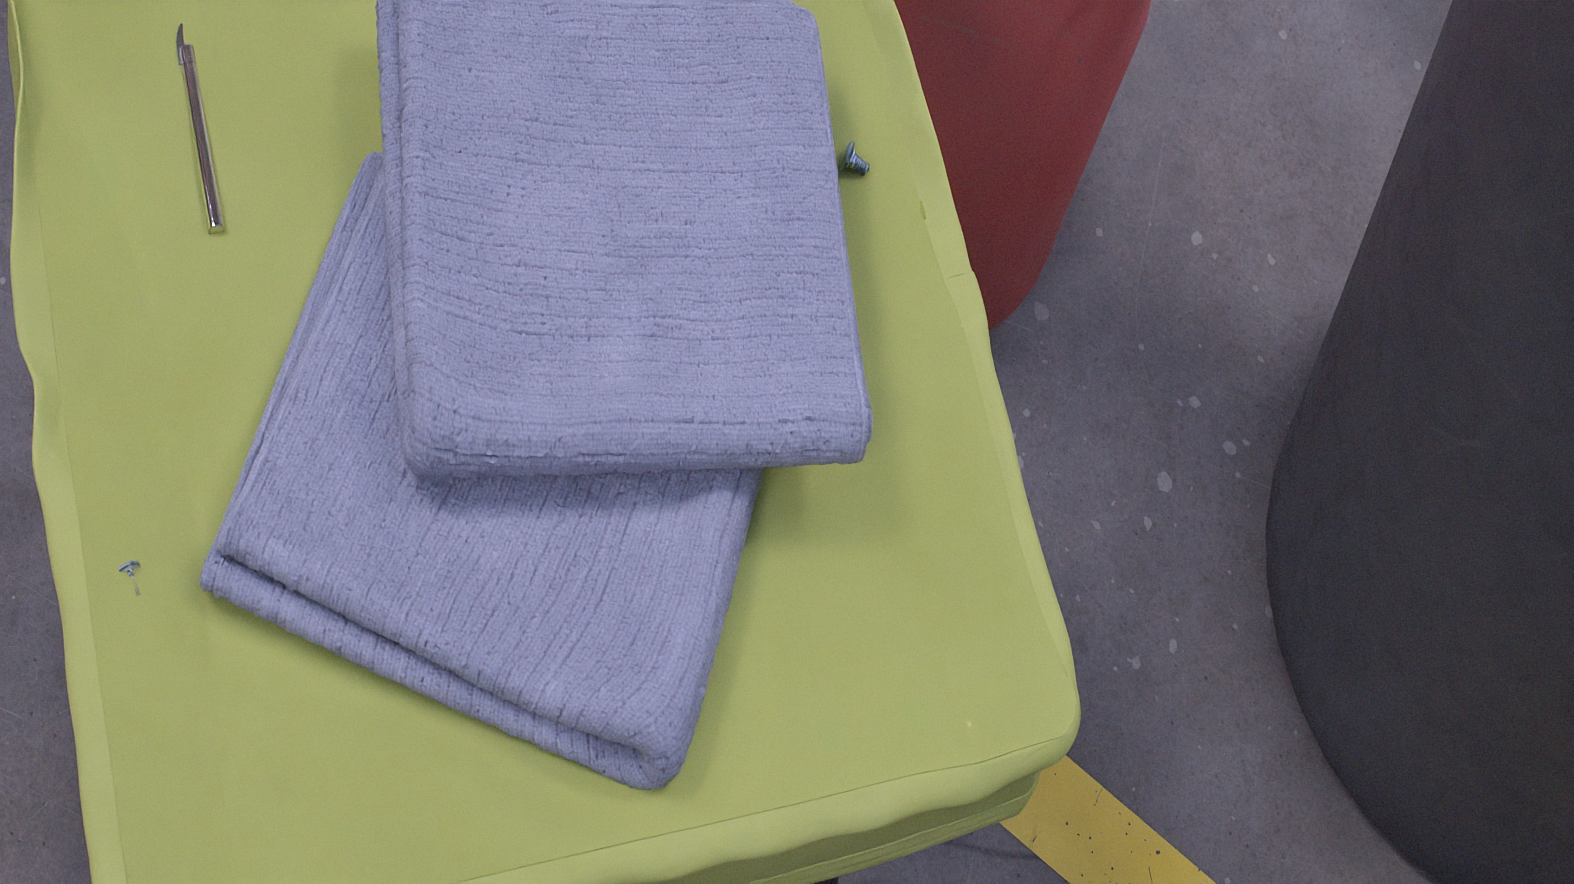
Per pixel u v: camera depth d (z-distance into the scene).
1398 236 1.459
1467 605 1.447
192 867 0.962
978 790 1.051
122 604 0.996
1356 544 1.535
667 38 1.143
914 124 1.185
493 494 1.048
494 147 1.098
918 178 1.179
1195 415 1.740
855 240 1.165
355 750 1.003
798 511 1.096
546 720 1.014
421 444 1.020
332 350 1.063
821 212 1.112
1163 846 1.585
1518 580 1.401
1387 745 1.566
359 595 1.006
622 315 1.071
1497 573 1.414
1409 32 1.947
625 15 1.145
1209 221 1.819
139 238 1.088
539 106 1.114
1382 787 1.588
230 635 1.016
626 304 1.074
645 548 1.049
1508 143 1.304
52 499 1.002
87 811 0.958
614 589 1.038
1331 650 1.588
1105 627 1.649
